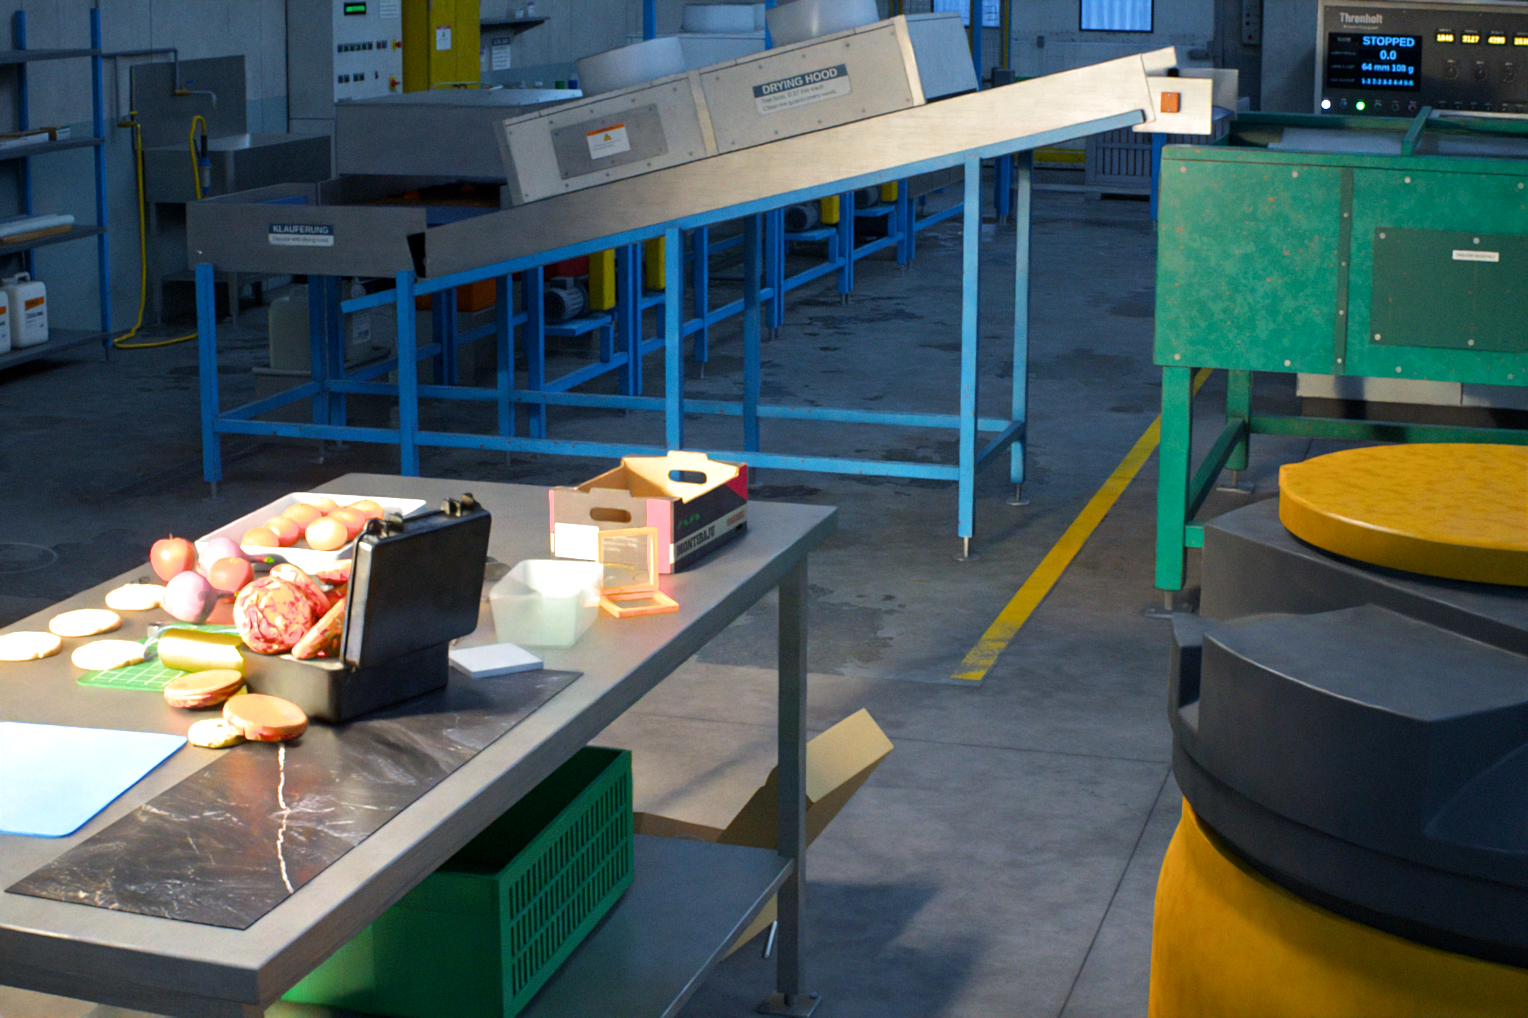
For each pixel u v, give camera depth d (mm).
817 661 6268
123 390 10141
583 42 17476
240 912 2290
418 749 2779
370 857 2447
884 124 7174
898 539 7581
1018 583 7054
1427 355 6347
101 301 10804
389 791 2637
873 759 4448
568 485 8328
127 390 10141
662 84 7336
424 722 2878
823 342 11423
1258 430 8245
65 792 2606
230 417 8104
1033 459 8794
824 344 11364
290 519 3704
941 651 6362
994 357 11026
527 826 3980
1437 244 6271
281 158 12106
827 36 7155
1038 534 7653
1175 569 6671
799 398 9978
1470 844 1898
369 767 2715
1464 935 1951
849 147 7220
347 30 13244
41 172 10993
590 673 3091
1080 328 11912
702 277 10329
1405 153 6254
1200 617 2330
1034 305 12687
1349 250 6348
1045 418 9577
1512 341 6267
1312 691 1996
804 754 4090
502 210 7585
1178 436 6589
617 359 9393
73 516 7830
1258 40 20041
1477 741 1934
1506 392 9281
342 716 2865
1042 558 7348
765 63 7227
